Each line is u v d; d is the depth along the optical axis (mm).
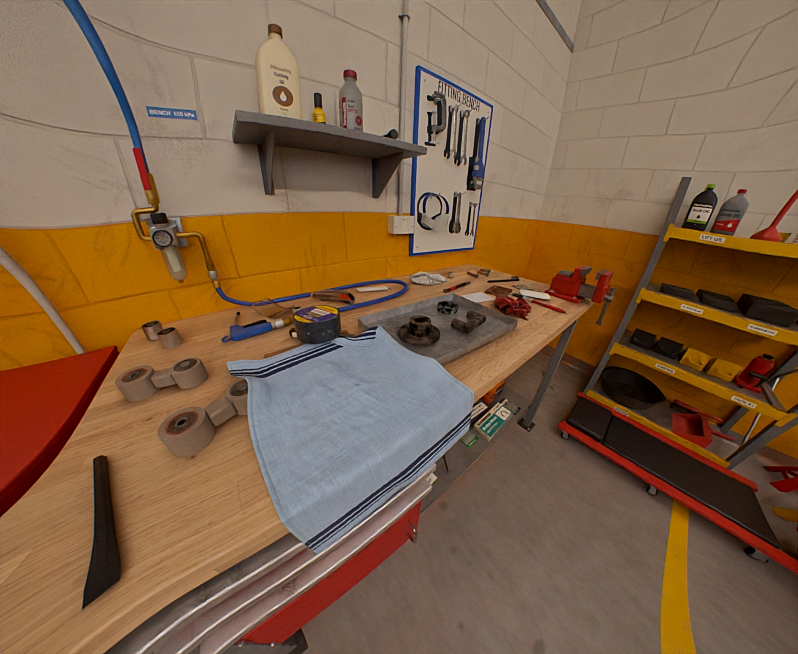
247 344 540
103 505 195
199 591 209
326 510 269
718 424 1227
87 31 308
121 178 440
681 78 977
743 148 896
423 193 1017
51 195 377
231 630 271
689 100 983
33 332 422
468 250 1418
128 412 326
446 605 667
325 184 764
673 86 1010
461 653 553
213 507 229
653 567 712
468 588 712
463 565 778
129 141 424
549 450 1237
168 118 452
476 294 934
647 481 959
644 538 808
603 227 1523
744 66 834
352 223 885
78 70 346
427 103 848
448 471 941
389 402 394
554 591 687
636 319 1510
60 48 332
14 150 339
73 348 461
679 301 1047
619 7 1049
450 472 946
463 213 1234
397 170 911
